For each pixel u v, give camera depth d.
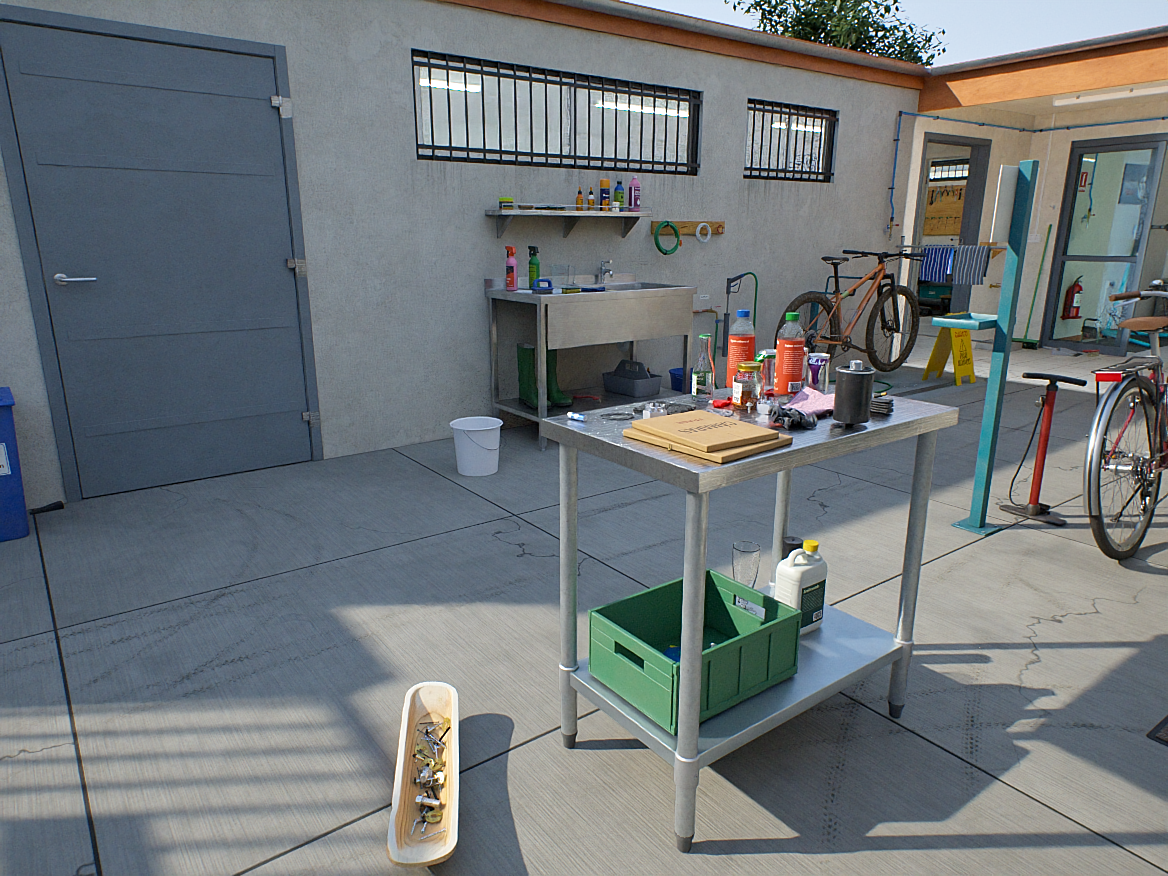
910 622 1.981
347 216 4.155
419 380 4.601
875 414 1.783
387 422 4.535
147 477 3.842
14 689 2.194
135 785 1.816
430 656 2.349
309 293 4.119
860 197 6.734
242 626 2.528
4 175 3.289
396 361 4.490
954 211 12.076
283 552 3.102
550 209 4.698
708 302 5.901
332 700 2.132
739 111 5.685
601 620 1.773
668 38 5.140
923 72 6.687
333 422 4.342
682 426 1.556
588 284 5.133
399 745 1.829
